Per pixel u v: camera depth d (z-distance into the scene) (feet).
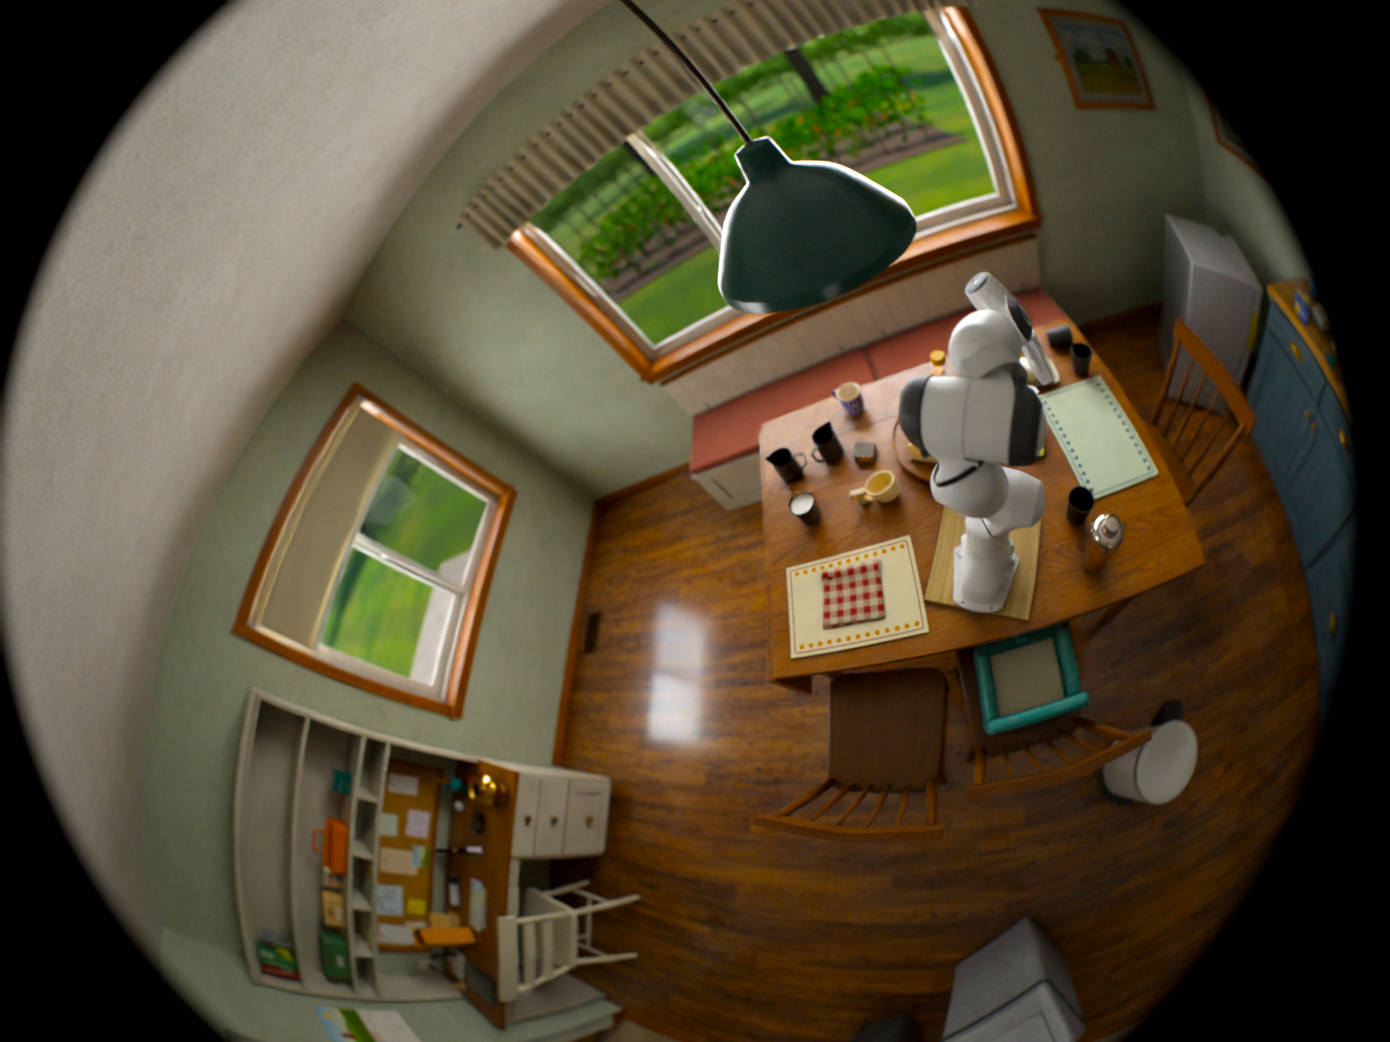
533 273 5.775
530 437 9.234
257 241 1.536
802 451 4.887
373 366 6.643
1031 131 2.479
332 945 2.393
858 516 4.056
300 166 1.334
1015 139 2.696
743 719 6.277
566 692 8.720
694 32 2.488
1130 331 4.155
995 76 2.002
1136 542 2.085
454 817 5.535
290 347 4.073
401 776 5.222
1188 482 2.236
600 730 7.846
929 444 1.669
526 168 4.079
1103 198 2.680
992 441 1.385
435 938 3.507
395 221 4.635
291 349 4.176
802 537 4.360
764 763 5.696
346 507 5.897
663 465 9.828
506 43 1.973
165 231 0.515
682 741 6.703
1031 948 1.529
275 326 3.032
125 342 0.629
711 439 7.580
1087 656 3.493
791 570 4.242
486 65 2.190
